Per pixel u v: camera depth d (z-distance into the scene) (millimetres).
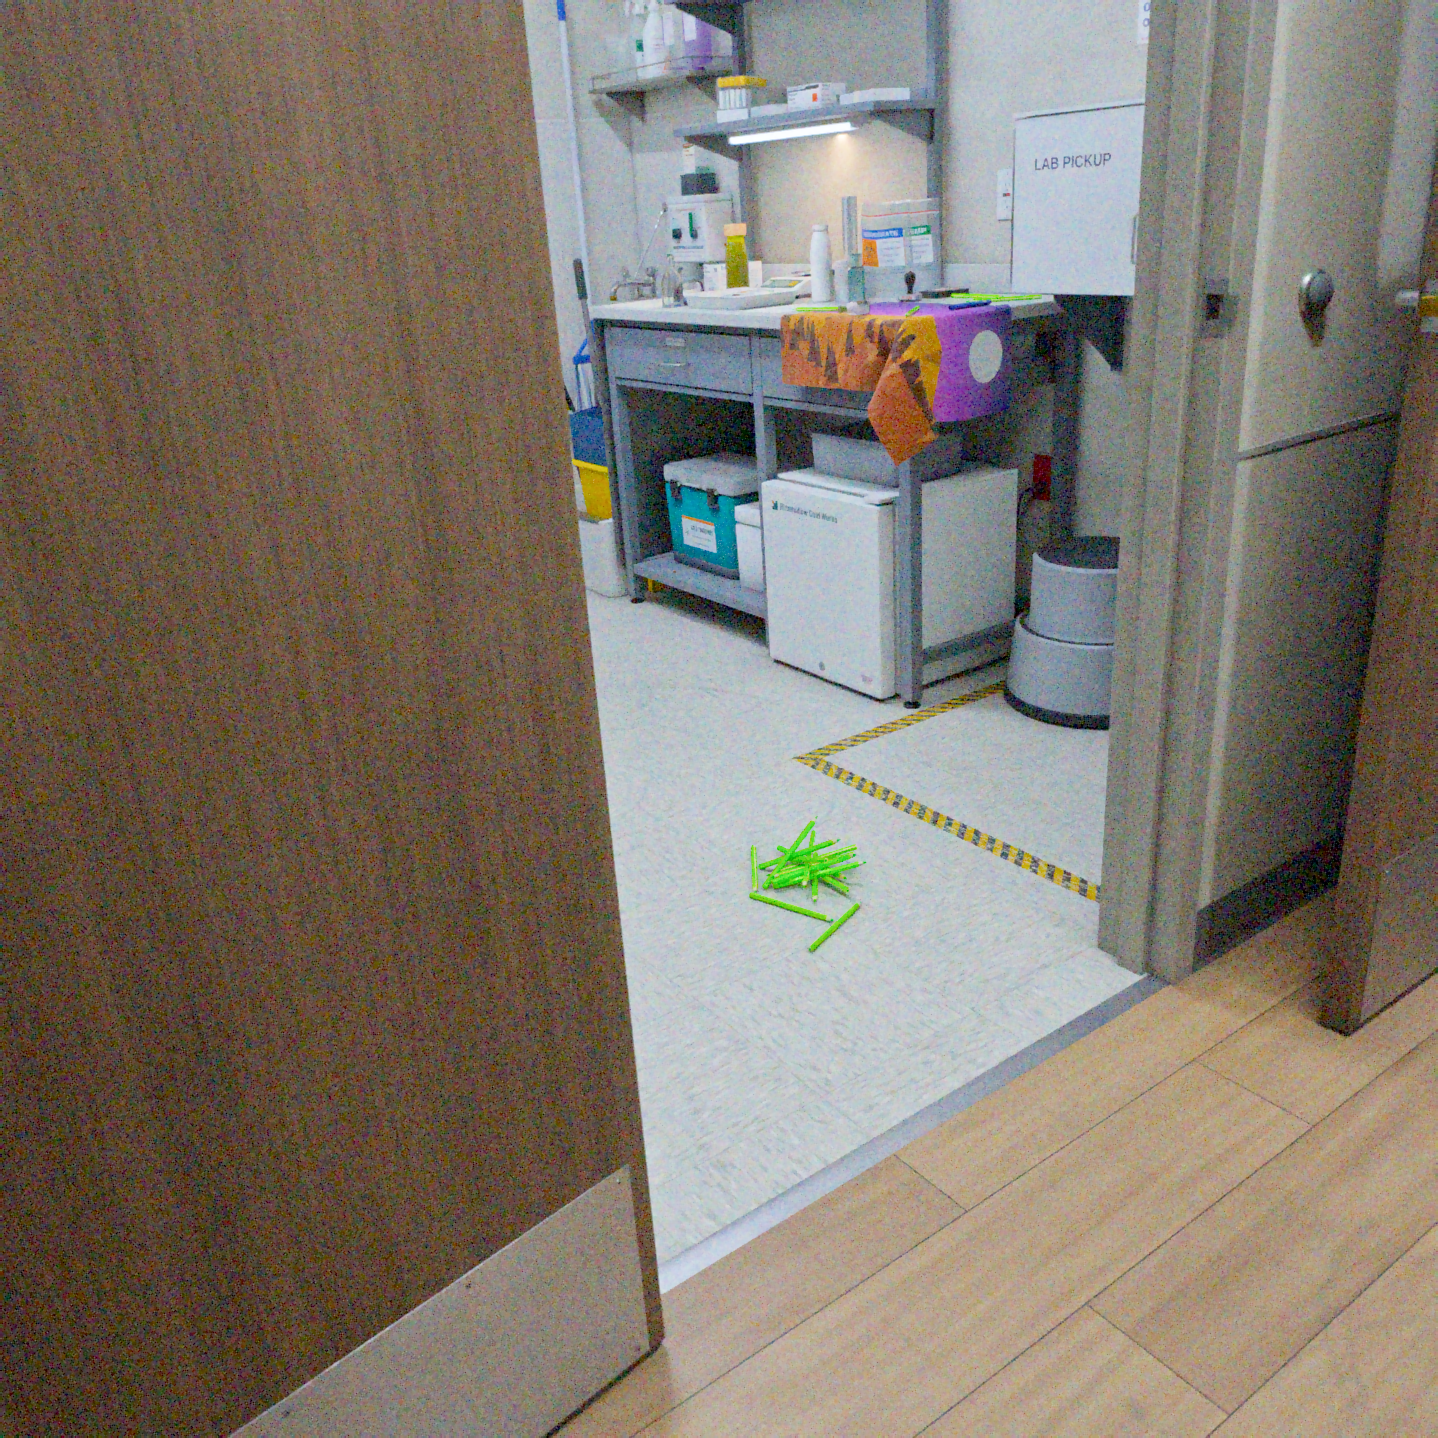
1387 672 1617
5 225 723
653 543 4040
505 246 948
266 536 871
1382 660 1618
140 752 845
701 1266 1499
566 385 4430
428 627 977
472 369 952
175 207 783
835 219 3627
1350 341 1785
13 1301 872
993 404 2910
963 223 3253
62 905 833
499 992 1113
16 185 722
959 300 3081
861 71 3397
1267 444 1729
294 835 939
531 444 1004
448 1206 1129
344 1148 1036
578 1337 1292
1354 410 1840
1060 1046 1834
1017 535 3388
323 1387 1076
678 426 3976
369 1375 1109
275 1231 1008
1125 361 2972
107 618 811
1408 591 1568
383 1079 1047
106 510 795
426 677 987
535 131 943
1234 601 1788
